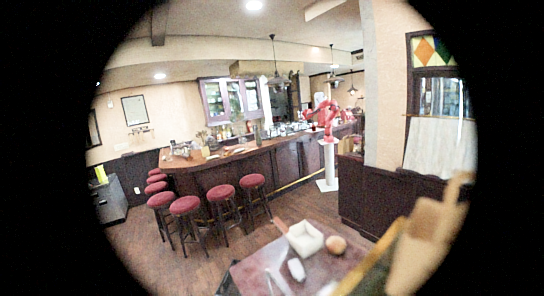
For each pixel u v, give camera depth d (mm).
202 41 2059
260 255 862
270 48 2639
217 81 3438
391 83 1279
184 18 1536
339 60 3632
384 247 493
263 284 701
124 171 2912
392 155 1428
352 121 3657
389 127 1389
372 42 1295
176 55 1921
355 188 1876
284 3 1572
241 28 2047
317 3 1573
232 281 1539
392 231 549
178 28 1719
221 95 3538
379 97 1390
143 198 3178
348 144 1948
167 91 3154
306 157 3243
